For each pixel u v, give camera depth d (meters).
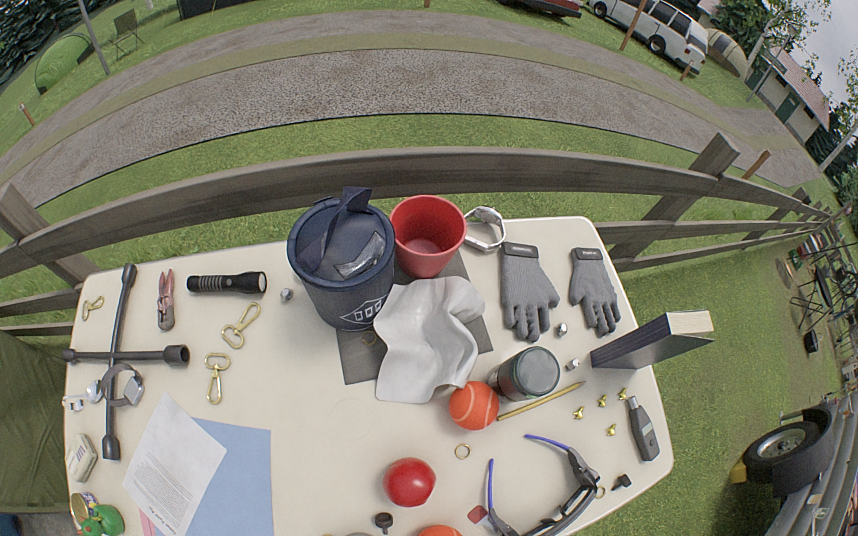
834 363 1.282
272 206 0.524
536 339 0.428
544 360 0.313
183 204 0.448
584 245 0.547
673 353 0.337
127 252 1.105
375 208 0.339
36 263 0.372
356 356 0.403
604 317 0.453
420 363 0.395
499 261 0.505
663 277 1.437
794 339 1.375
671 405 1.082
